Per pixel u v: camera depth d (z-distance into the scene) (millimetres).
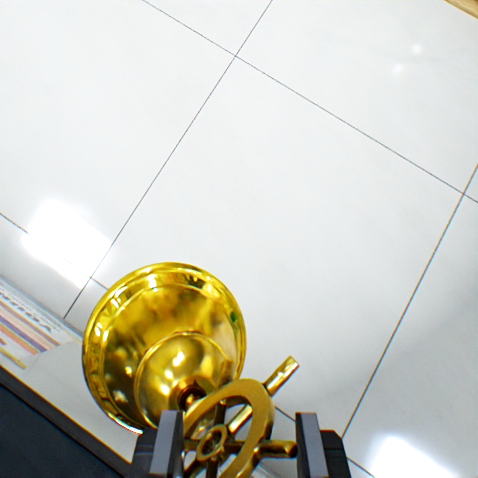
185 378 280
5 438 580
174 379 280
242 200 1647
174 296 319
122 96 1732
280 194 1652
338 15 1810
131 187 1656
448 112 1723
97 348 319
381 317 1560
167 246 1610
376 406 1499
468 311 1565
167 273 330
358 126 1709
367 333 1549
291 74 1754
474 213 1639
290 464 1461
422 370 1524
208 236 1618
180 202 1644
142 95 1733
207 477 231
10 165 1672
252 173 1668
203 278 333
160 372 283
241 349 334
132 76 1750
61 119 1711
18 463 574
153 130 1703
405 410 1497
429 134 1703
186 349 288
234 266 1596
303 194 1652
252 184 1660
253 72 1755
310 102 1729
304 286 1582
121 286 326
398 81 1749
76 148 1687
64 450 577
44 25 1796
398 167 1675
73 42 1780
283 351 1535
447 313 1564
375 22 1804
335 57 1770
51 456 576
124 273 1589
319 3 1821
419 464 1462
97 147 1688
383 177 1667
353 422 1488
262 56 1770
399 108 1725
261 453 224
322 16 1809
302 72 1756
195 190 1654
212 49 1776
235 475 222
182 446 237
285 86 1743
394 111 1723
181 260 1599
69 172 1667
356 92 1739
